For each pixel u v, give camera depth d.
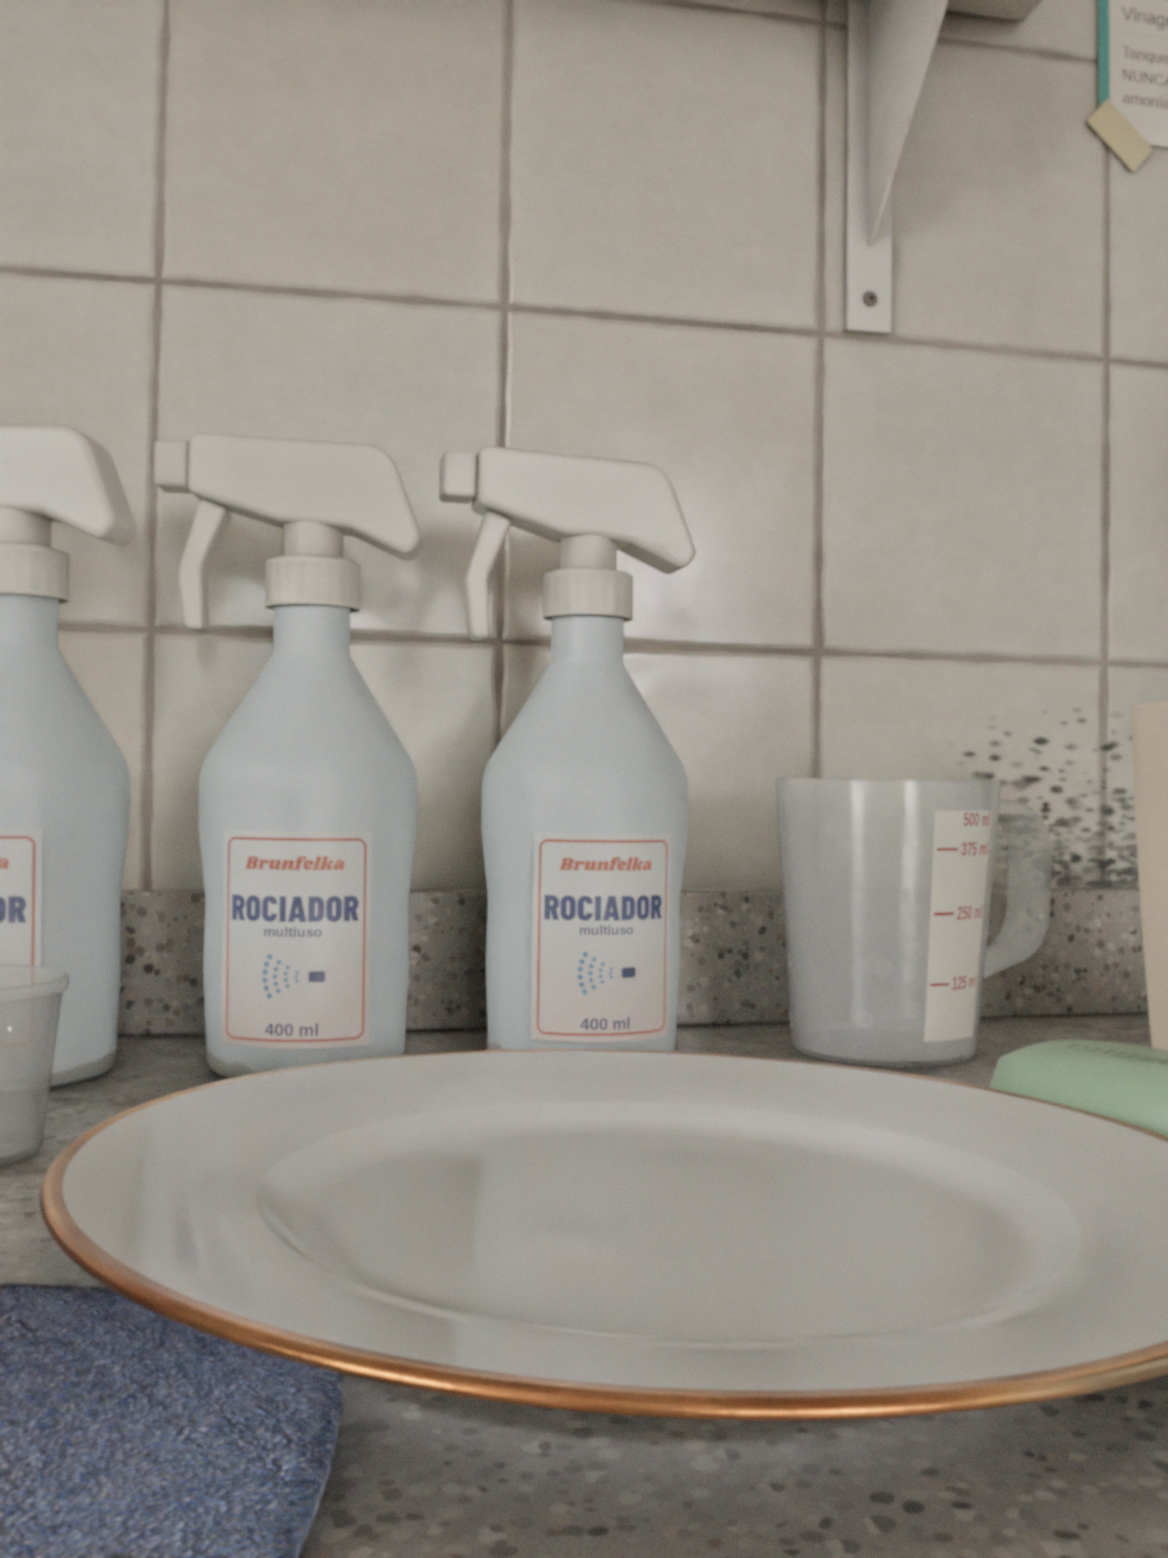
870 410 0.659
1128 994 0.667
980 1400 0.192
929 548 0.665
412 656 0.616
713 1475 0.215
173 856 0.596
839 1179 0.356
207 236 0.598
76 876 0.479
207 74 0.598
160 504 0.594
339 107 0.609
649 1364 0.203
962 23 0.669
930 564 0.665
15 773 0.464
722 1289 0.272
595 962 0.502
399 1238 0.297
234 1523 0.194
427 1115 0.388
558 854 0.503
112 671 0.590
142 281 0.593
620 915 0.504
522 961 0.513
